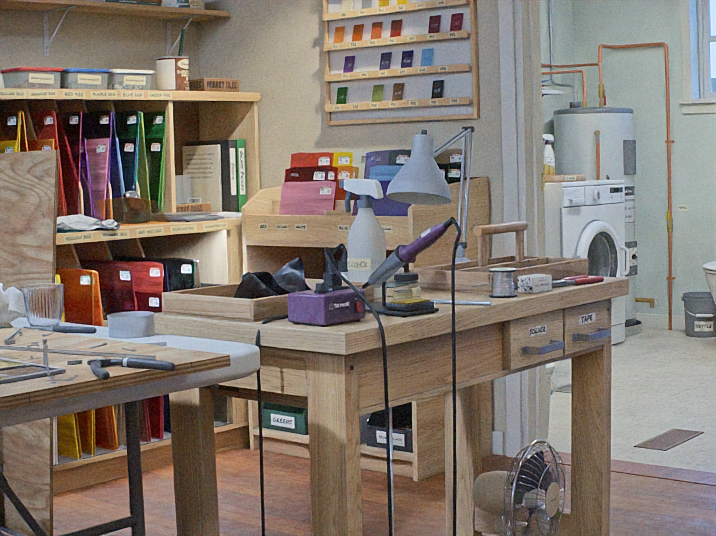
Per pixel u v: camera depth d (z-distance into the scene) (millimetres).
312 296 2134
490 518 3038
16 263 3408
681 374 5733
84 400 1759
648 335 7000
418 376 2266
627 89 7257
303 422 4363
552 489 2772
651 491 3758
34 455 3355
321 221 4176
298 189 4408
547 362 2608
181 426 2390
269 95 4904
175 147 5037
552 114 7304
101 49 4761
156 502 3814
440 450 4089
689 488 3768
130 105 4719
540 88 4215
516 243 2820
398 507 3703
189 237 4559
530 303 2483
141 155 4535
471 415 3049
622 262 6665
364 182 2528
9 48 4434
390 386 2204
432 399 4043
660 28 7072
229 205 4898
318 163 4371
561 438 4533
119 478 4117
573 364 2845
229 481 4059
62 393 1625
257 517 3634
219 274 4470
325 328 2110
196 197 4993
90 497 3878
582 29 7417
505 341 2472
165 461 4284
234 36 5005
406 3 4382
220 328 2248
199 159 4962
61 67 4619
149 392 1854
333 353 2073
